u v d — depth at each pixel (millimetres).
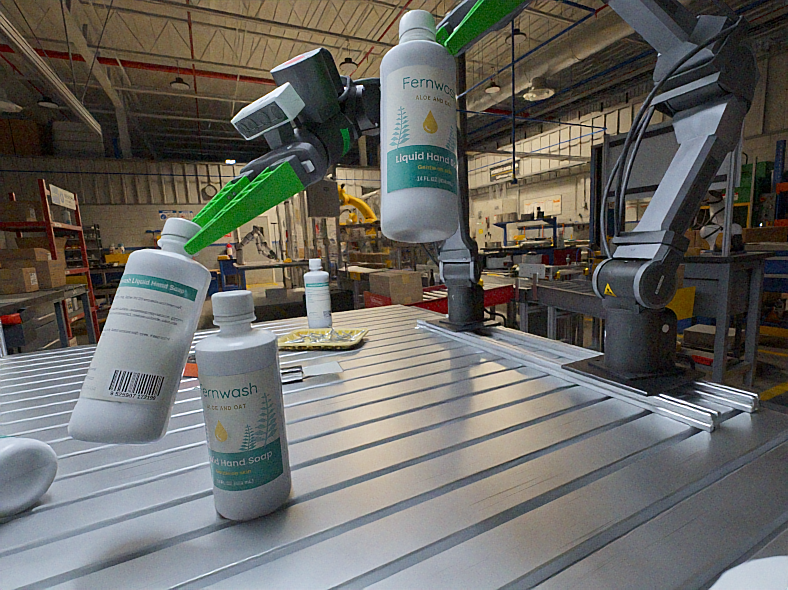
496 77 11420
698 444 392
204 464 403
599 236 5811
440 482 352
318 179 382
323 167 378
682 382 491
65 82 8668
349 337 910
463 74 8191
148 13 7604
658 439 405
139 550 291
